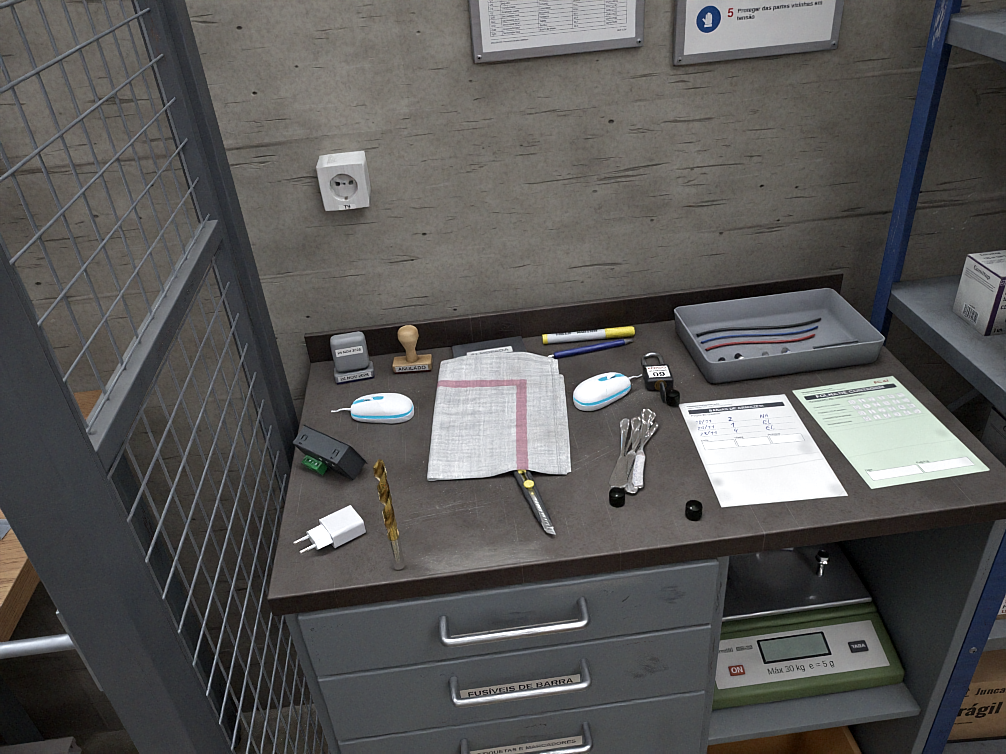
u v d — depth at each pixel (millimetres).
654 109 1154
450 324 1252
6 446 530
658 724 1058
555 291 1298
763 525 891
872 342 1115
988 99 1198
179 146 971
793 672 1171
